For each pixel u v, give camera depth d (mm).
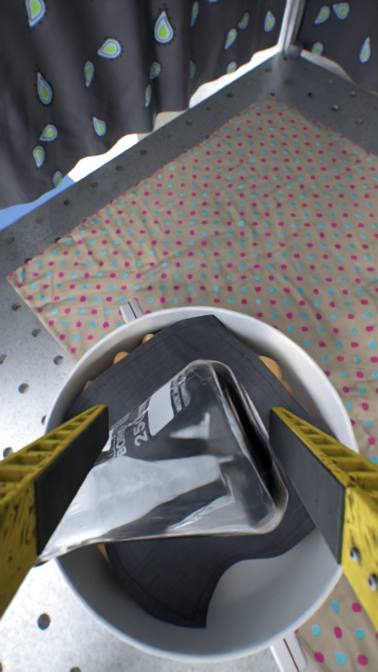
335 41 522
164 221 424
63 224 429
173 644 187
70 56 355
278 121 491
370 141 470
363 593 61
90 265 402
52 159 428
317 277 385
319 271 388
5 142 368
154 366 262
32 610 271
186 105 504
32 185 428
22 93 351
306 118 492
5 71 325
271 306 372
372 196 430
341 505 69
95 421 113
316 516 81
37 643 263
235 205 431
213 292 381
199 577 234
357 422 320
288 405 264
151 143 483
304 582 212
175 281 389
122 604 213
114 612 199
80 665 257
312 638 258
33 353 360
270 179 447
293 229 413
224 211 428
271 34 543
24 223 431
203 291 382
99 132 445
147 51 413
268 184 443
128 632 185
